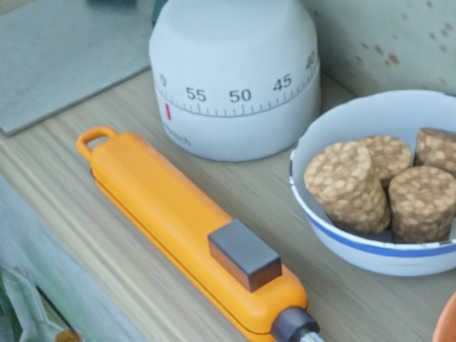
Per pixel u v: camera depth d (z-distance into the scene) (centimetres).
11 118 45.3
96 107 45.7
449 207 34.8
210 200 37.8
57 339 139.6
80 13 50.3
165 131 44.2
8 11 51.6
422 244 36.0
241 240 34.7
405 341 35.4
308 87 41.4
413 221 35.1
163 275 38.6
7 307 144.4
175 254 37.2
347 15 42.3
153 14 46.8
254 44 39.0
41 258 135.0
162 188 38.2
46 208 43.7
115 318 116.9
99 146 40.3
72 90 46.2
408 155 36.5
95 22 49.7
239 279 34.5
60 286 134.0
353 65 43.8
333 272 37.9
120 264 39.2
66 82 46.7
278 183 41.3
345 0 41.8
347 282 37.5
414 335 35.6
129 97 46.0
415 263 34.3
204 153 42.3
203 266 35.8
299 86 40.8
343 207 34.4
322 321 36.4
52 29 49.6
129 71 46.8
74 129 44.9
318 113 43.3
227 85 39.4
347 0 41.7
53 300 143.4
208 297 36.5
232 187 41.4
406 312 36.3
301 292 34.6
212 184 41.7
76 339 139.3
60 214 42.1
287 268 38.2
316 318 36.5
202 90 39.7
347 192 33.8
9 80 47.2
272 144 41.8
